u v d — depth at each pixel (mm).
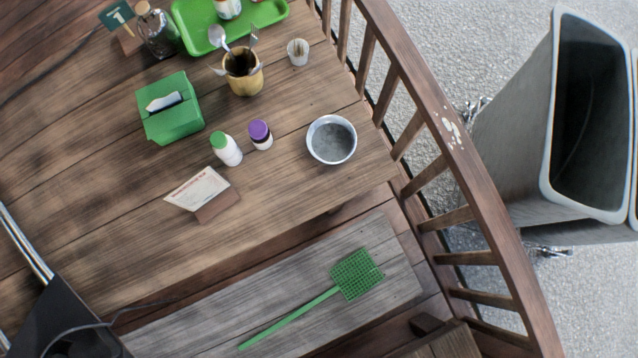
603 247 1636
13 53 1856
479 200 885
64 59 1019
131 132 986
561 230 1211
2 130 992
